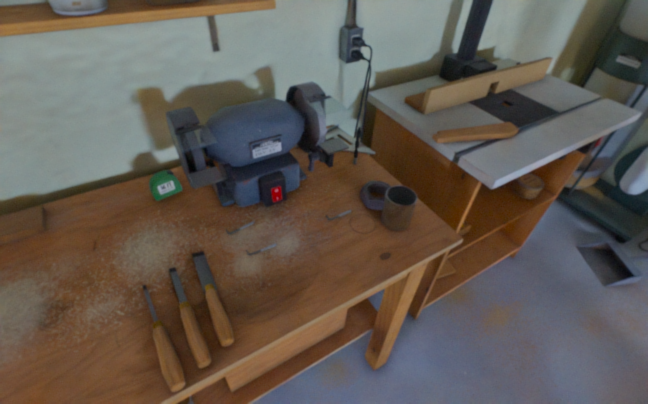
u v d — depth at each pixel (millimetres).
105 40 754
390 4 1085
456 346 1439
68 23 605
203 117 984
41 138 803
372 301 1576
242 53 931
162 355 564
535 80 1346
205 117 988
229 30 878
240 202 848
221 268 722
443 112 1123
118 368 570
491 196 1468
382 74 1249
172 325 629
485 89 1198
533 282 1699
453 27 1294
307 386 1296
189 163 830
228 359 589
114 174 948
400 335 1463
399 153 1228
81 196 864
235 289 690
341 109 1247
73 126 823
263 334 625
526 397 1305
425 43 1268
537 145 1001
